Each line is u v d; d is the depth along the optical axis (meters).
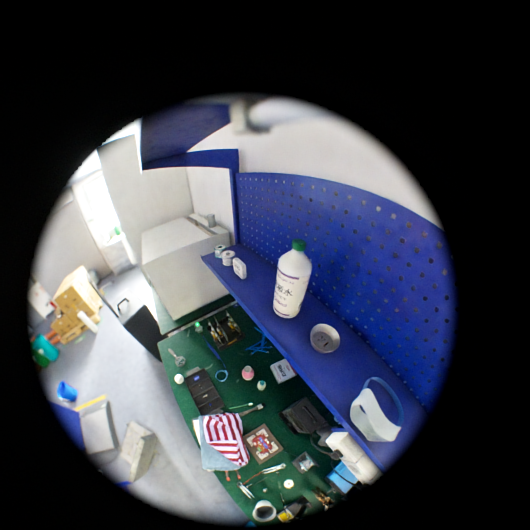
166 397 1.437
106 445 0.865
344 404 0.288
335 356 0.375
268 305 0.512
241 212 0.668
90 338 1.957
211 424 0.615
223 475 0.479
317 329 0.417
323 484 0.389
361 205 0.239
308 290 0.543
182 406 0.725
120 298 1.331
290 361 0.386
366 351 0.370
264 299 0.530
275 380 0.810
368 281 0.316
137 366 1.673
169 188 1.126
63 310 1.643
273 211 0.497
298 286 0.368
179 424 1.249
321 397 0.313
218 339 0.904
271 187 0.437
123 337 1.973
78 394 1.280
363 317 0.371
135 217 1.125
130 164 0.757
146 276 1.596
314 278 0.491
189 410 0.712
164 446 1.073
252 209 0.589
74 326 1.942
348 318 0.425
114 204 0.915
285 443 0.578
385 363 0.333
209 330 1.050
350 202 0.258
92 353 1.763
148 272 0.783
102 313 2.349
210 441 0.561
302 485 0.409
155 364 1.701
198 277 1.012
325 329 0.414
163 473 0.867
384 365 0.329
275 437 0.605
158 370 1.650
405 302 0.238
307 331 0.437
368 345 0.382
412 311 0.225
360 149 0.172
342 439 0.249
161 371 1.643
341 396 0.302
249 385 0.802
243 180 0.527
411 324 0.234
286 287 0.381
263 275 0.618
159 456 0.990
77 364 1.601
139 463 0.695
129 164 0.752
